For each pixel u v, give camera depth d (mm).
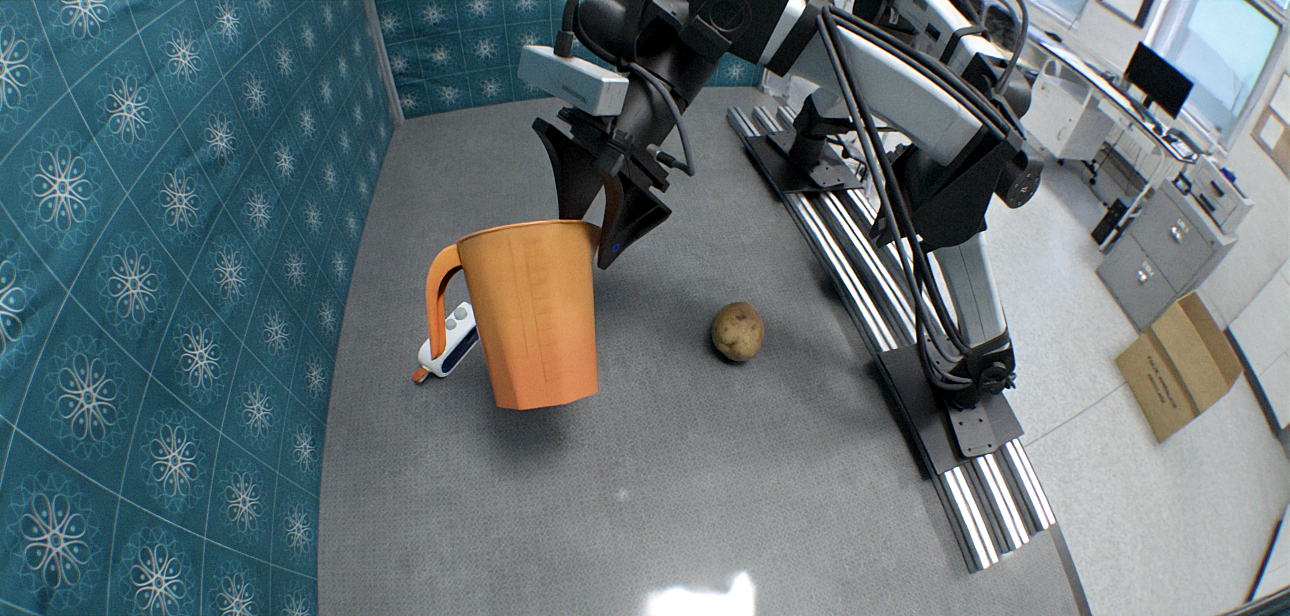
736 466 567
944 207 341
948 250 389
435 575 463
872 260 766
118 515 183
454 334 619
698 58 346
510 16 931
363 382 611
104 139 200
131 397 227
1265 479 994
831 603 458
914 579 469
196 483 285
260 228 456
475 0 879
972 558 467
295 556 407
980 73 413
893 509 528
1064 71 2804
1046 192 2358
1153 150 1539
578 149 393
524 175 911
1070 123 2059
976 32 421
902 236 553
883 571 478
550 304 361
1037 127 2326
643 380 639
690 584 476
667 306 720
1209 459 1161
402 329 672
